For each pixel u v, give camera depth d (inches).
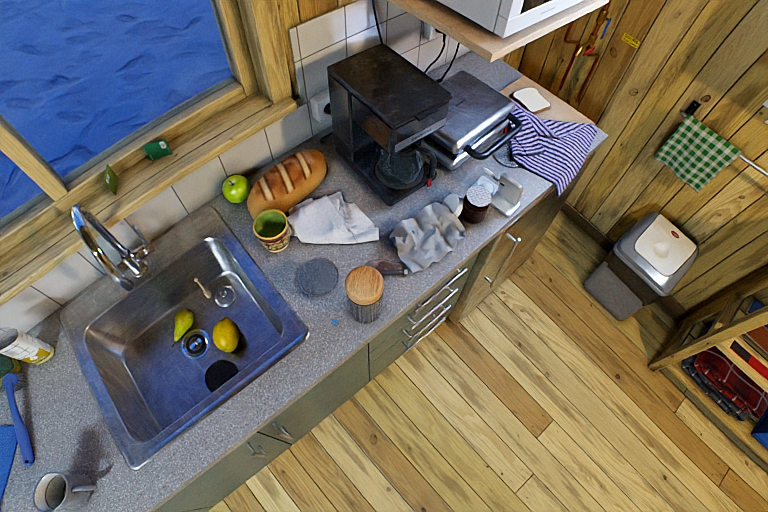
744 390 60.40
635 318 77.91
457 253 43.18
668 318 77.85
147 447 33.70
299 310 40.16
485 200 41.85
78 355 37.27
